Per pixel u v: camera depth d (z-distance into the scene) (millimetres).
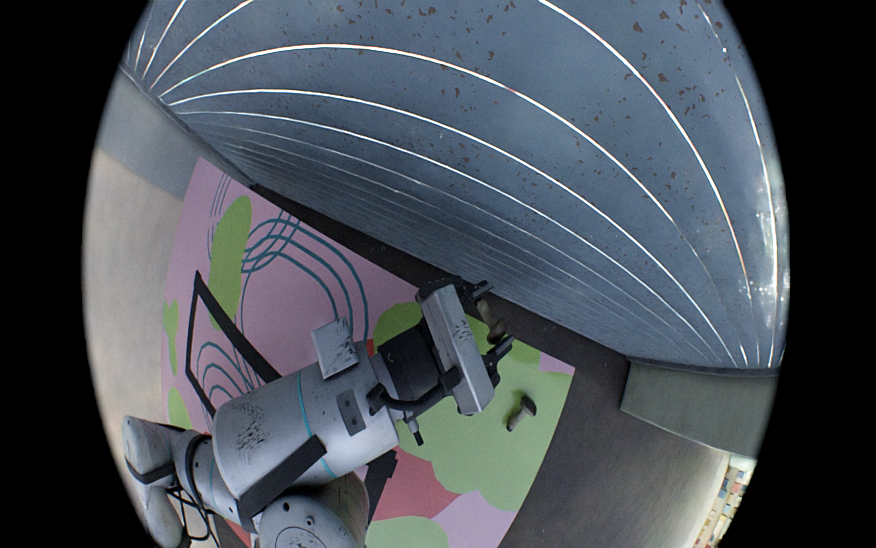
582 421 986
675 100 66
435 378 202
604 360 1029
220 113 344
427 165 324
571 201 240
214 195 378
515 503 306
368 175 436
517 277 646
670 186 119
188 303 341
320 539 100
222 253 359
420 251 933
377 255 1092
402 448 322
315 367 176
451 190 361
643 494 857
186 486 85
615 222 221
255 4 101
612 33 70
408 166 344
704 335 249
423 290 251
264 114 322
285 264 358
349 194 621
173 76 154
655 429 944
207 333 335
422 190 408
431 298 182
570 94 128
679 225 142
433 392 150
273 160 580
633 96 93
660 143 101
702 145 65
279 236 364
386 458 319
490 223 408
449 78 172
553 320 1022
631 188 162
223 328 338
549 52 109
